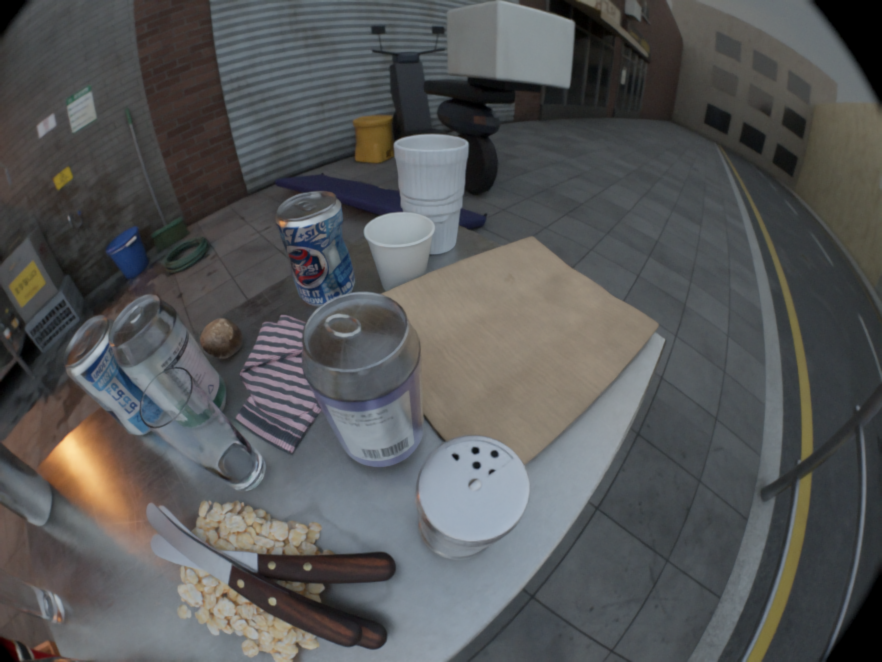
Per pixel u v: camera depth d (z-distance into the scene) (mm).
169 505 197
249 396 276
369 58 2208
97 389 182
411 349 163
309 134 2350
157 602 135
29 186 773
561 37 964
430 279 344
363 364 150
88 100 848
